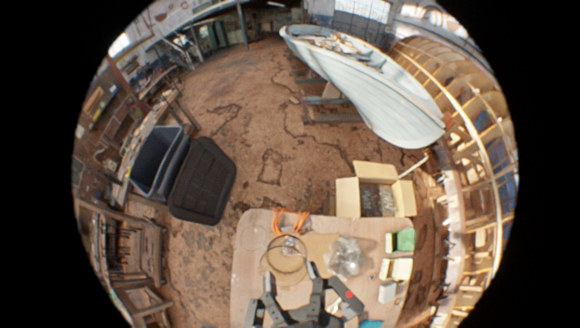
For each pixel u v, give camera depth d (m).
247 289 0.421
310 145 1.607
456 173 0.676
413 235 0.390
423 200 1.281
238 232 0.529
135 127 1.295
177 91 1.023
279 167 1.495
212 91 2.275
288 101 1.957
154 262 0.754
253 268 0.466
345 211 0.676
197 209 0.854
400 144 0.896
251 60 2.930
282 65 2.617
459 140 0.951
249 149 1.597
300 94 1.902
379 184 0.782
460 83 0.475
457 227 0.526
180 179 0.678
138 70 1.572
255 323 0.081
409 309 0.658
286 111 1.856
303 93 1.760
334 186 1.401
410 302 0.710
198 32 3.580
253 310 0.097
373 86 0.743
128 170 0.626
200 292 0.878
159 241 0.936
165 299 0.672
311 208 1.314
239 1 1.461
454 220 0.578
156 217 1.206
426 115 0.510
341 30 5.242
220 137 1.696
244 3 1.827
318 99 1.595
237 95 2.103
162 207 1.111
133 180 0.547
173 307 0.649
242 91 2.151
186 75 3.215
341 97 1.632
